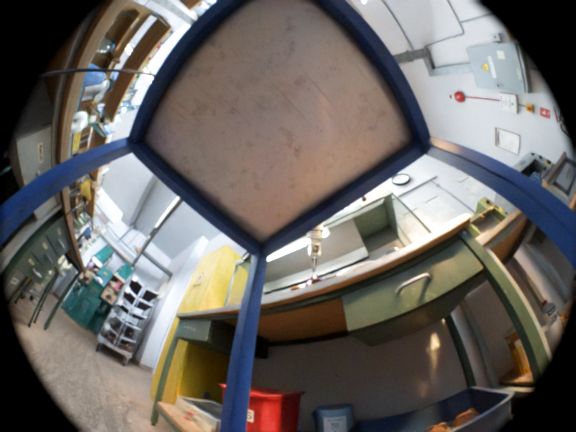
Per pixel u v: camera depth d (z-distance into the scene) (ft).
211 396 2.410
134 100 6.012
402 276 1.275
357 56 0.439
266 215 1.027
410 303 1.053
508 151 1.648
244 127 0.693
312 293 1.700
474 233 1.561
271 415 1.006
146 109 0.497
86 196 1.731
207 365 2.985
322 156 0.784
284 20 0.337
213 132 0.699
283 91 0.583
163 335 6.789
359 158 0.775
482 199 1.753
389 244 3.898
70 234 1.169
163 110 0.580
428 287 1.030
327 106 0.621
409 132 0.643
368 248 4.231
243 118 0.664
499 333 0.776
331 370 2.436
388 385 1.618
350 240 4.140
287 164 0.818
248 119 0.668
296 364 2.906
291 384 2.536
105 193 10.688
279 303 1.884
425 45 2.106
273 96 0.599
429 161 4.896
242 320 0.724
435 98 3.856
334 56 0.455
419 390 1.206
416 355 1.734
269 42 0.419
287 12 0.304
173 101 0.560
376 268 1.424
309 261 4.587
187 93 0.547
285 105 0.627
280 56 0.469
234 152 0.774
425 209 3.782
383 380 1.747
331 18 0.314
